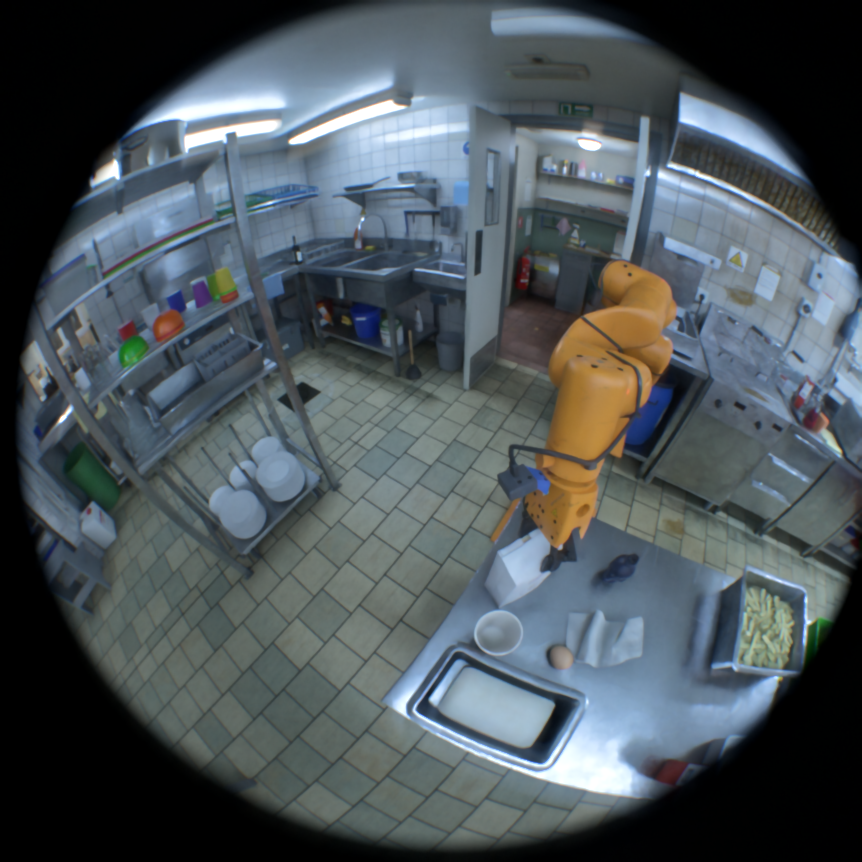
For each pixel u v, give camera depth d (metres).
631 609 0.491
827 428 0.806
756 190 0.665
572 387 0.291
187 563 1.245
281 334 2.603
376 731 0.786
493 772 0.639
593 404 0.281
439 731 0.288
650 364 0.698
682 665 0.367
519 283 3.496
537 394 2.364
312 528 1.526
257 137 1.276
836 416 0.764
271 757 0.575
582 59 0.479
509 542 0.634
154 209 1.237
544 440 2.008
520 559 0.409
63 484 0.892
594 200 2.748
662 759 0.211
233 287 0.832
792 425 0.856
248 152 1.595
